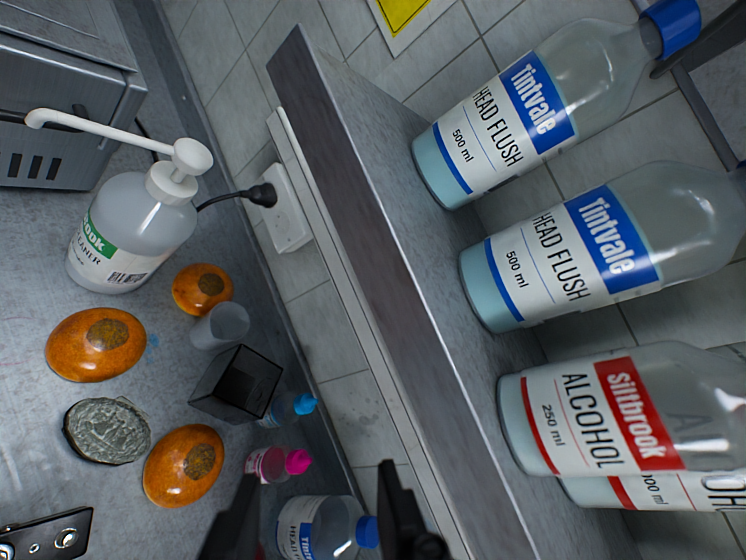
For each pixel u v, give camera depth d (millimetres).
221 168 555
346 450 514
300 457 400
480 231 324
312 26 426
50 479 309
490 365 199
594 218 171
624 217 162
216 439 405
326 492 530
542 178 312
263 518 441
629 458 141
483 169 219
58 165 357
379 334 419
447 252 220
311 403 434
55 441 321
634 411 139
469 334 192
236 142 541
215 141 567
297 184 449
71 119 220
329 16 410
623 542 280
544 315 197
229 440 446
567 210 185
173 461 359
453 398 153
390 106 251
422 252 185
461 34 331
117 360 357
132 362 375
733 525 276
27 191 382
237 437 456
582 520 219
